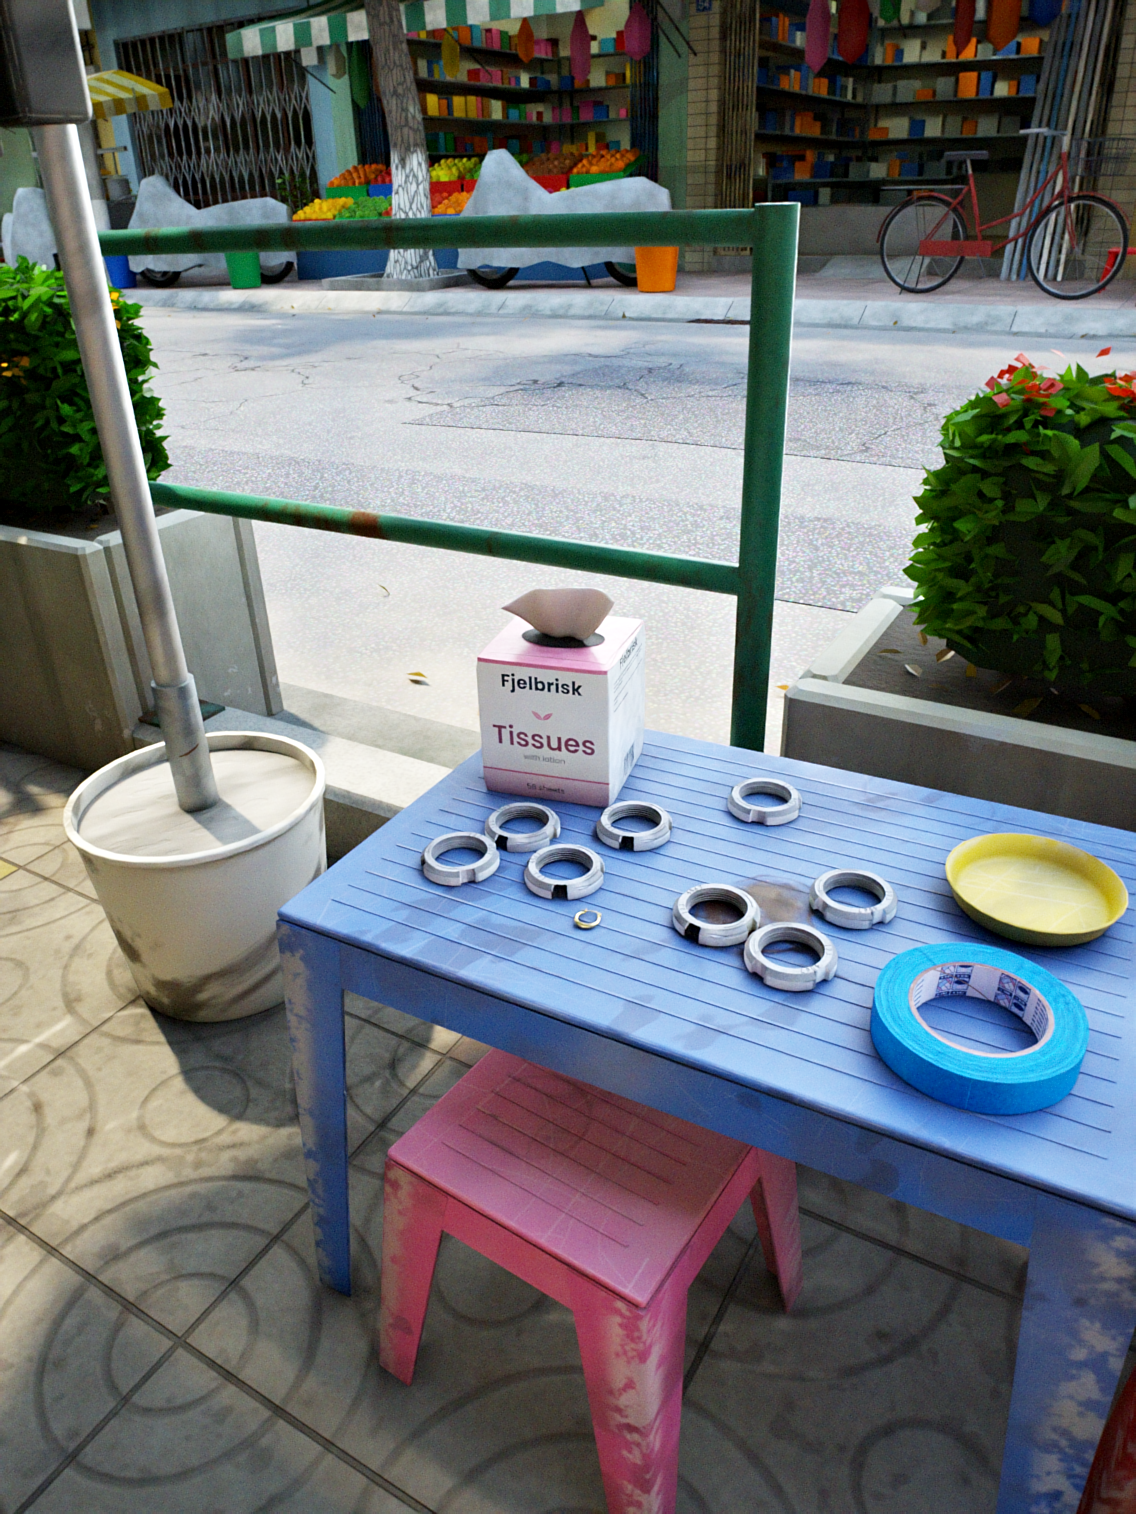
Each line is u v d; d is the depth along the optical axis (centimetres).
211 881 114.9
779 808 83.6
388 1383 86.8
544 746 85.8
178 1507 78.4
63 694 177.9
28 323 154.8
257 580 190.4
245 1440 82.9
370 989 74.2
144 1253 98.5
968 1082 56.4
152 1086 117.5
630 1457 71.4
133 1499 79.0
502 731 86.5
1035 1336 57.3
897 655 114.0
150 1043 123.6
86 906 148.3
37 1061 121.4
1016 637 97.7
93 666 169.3
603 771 85.1
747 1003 65.7
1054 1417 59.0
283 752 136.4
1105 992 65.2
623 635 87.0
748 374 99.8
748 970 68.4
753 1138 61.8
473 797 89.1
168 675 115.9
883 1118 57.2
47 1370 88.3
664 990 67.1
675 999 66.3
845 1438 81.5
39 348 156.7
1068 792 95.1
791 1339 89.0
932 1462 79.5
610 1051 64.8
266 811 123.7
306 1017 79.4
